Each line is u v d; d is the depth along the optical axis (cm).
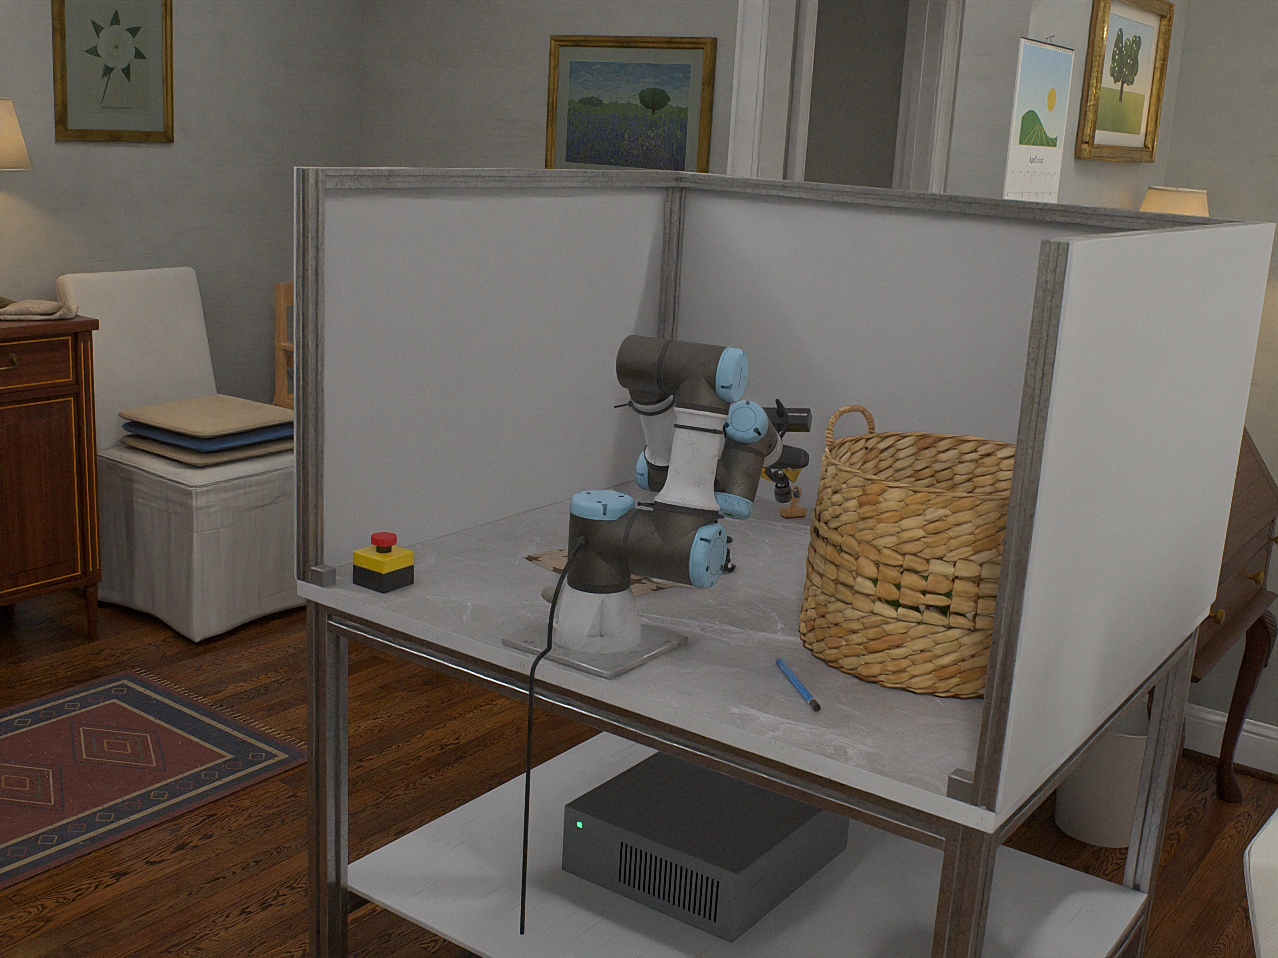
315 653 219.8
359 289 216.9
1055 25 263.0
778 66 402.6
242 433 399.1
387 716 352.9
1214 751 352.7
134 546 401.9
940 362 255.4
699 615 212.2
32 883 267.5
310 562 215.0
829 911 232.4
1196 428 198.3
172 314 429.5
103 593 413.4
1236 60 324.5
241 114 456.1
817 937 224.6
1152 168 329.0
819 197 260.6
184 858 280.4
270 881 274.2
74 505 377.1
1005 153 259.5
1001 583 149.7
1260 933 109.7
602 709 186.7
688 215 281.4
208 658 382.3
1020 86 252.4
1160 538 192.5
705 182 275.1
